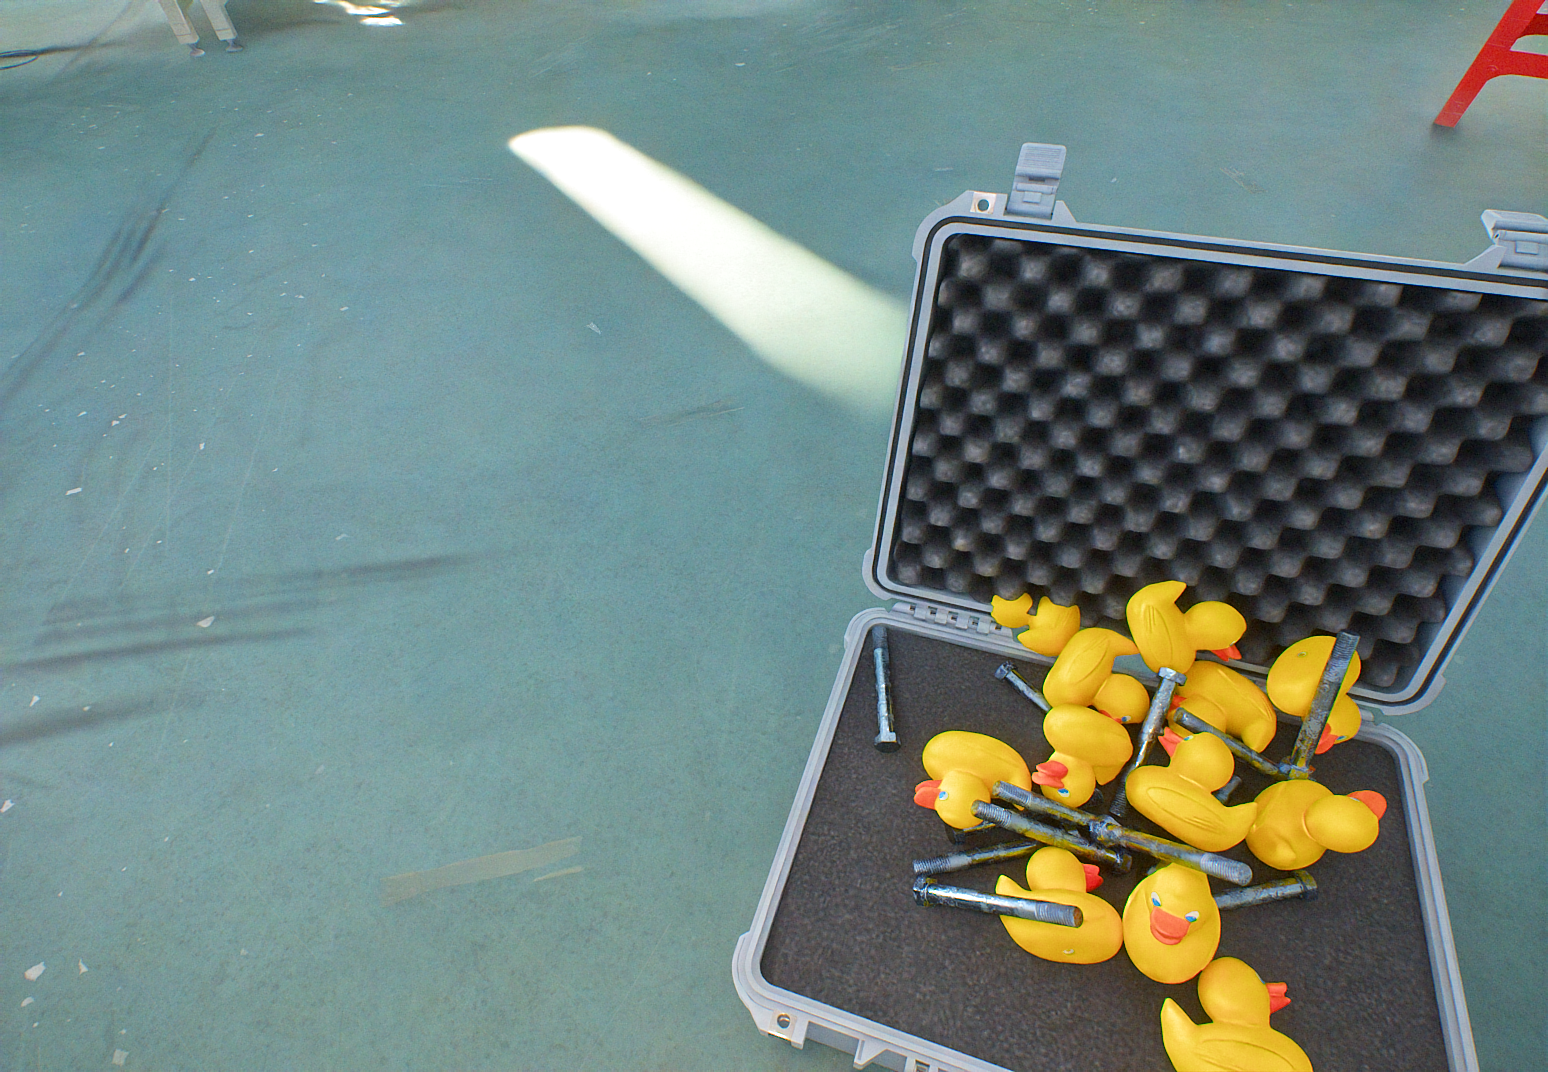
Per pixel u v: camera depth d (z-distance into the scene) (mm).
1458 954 772
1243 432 706
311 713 1004
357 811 915
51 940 833
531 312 1611
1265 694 787
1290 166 1912
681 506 1224
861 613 878
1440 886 665
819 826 727
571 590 1121
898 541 855
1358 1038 602
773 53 2604
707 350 1498
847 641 854
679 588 1116
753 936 658
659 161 2075
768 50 2626
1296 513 713
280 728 992
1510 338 632
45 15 3276
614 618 1085
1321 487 715
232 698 1024
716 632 1063
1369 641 745
